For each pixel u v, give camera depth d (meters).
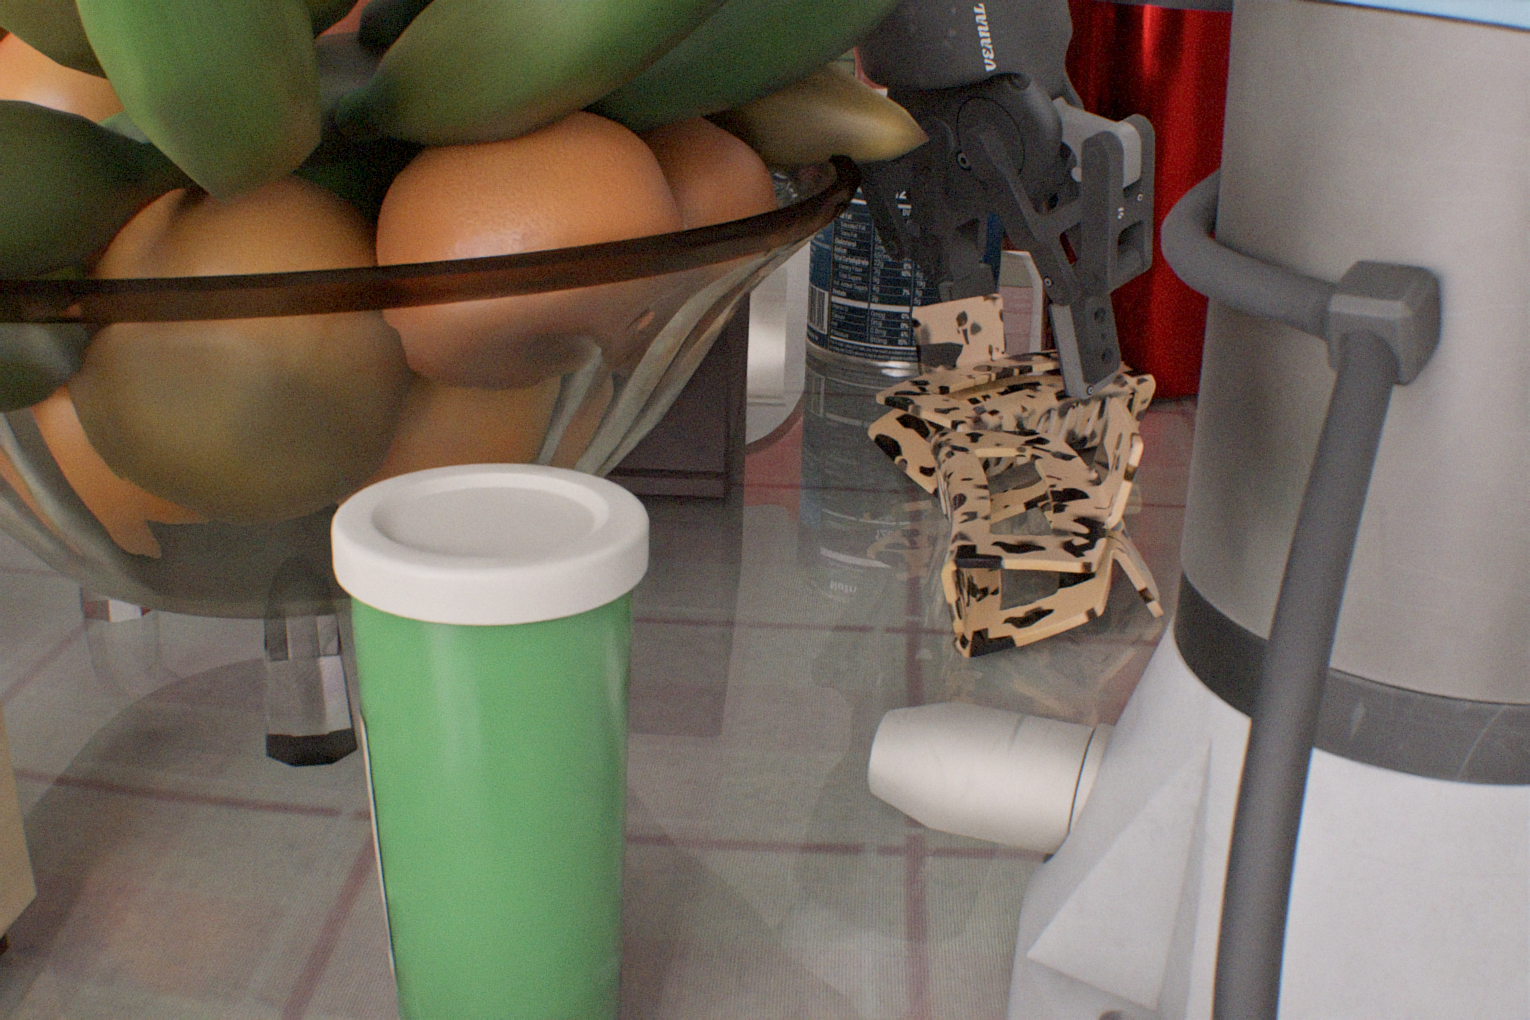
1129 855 0.262
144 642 0.451
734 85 0.346
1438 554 0.213
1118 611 0.492
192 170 0.256
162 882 0.339
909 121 0.415
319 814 0.370
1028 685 0.444
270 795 0.377
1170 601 0.500
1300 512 0.183
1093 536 0.453
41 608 0.470
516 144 0.316
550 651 0.235
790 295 0.874
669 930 0.333
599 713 0.245
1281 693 0.170
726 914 0.339
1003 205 0.562
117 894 0.333
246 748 0.397
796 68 0.352
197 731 0.404
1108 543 0.472
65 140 0.277
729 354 0.543
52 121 0.276
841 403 0.689
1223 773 0.243
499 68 0.289
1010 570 0.521
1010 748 0.290
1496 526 0.208
